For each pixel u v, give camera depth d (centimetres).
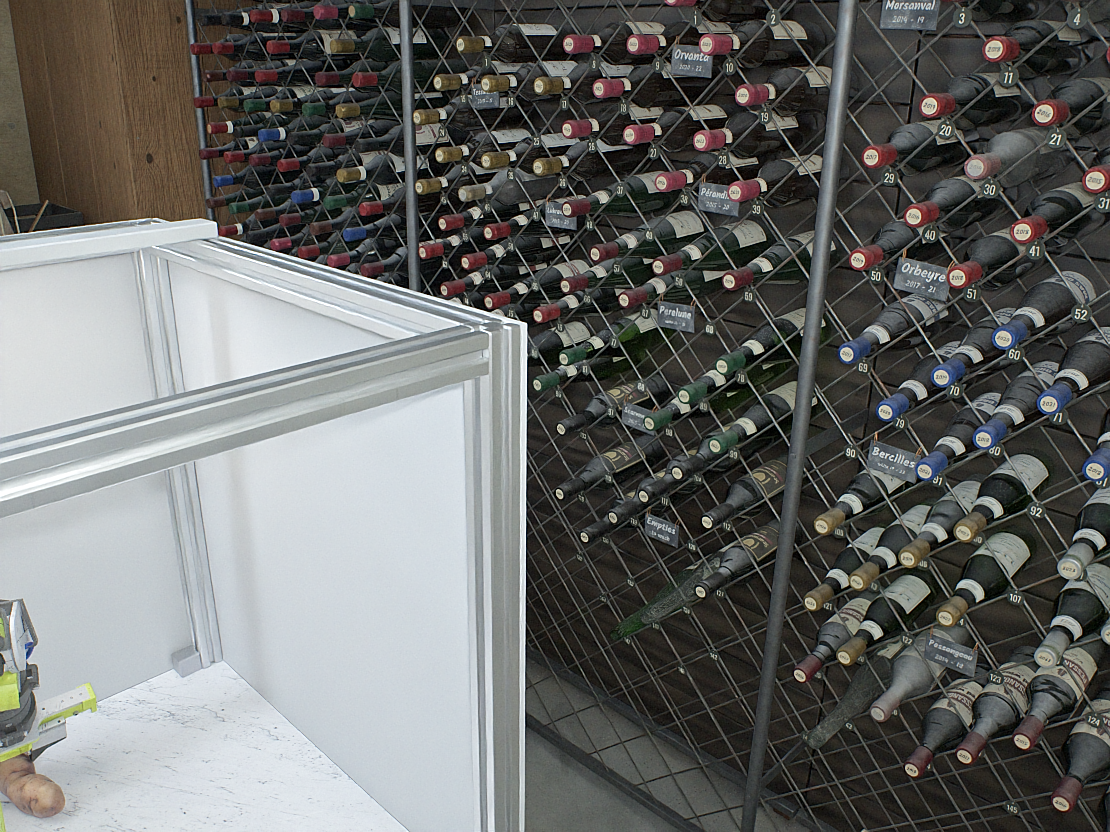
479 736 76.1
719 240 150.2
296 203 245.5
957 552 158.7
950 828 173.2
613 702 229.0
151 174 260.0
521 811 80.2
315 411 53.3
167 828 96.2
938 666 150.3
